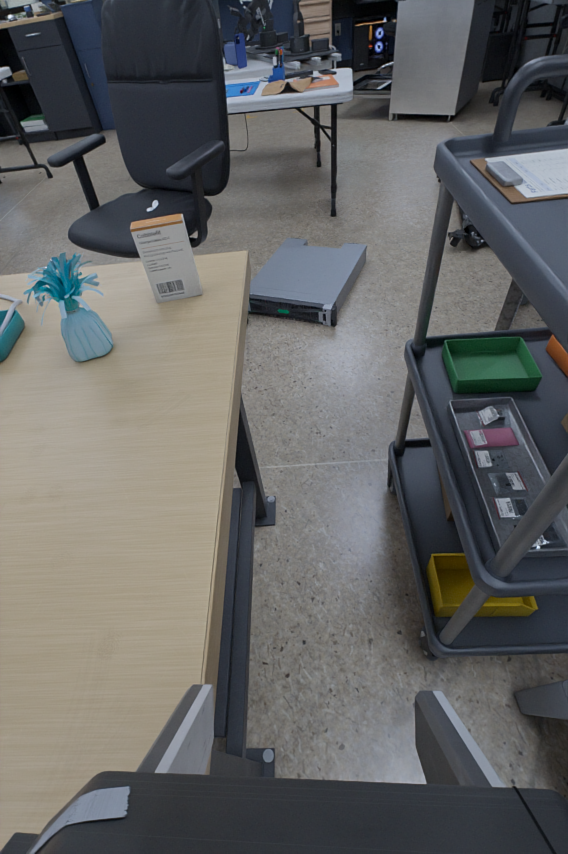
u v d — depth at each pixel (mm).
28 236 2821
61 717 279
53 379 521
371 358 1650
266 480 1316
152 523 371
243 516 1010
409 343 872
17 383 523
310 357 1689
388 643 978
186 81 1363
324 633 1006
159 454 423
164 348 541
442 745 110
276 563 1134
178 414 458
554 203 486
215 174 1505
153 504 384
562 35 3610
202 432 437
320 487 1280
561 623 831
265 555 1152
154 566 344
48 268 468
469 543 580
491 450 699
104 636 311
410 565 1095
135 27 1348
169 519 372
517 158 579
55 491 405
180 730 114
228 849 66
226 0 5089
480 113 3682
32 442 452
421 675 929
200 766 126
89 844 67
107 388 499
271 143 3690
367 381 1566
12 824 245
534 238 438
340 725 883
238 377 515
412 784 79
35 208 3172
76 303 506
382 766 833
